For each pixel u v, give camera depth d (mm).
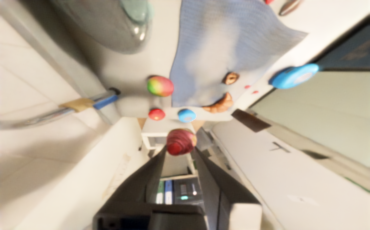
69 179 175
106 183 301
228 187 51
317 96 837
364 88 641
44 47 113
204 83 245
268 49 188
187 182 917
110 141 303
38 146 127
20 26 96
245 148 1302
